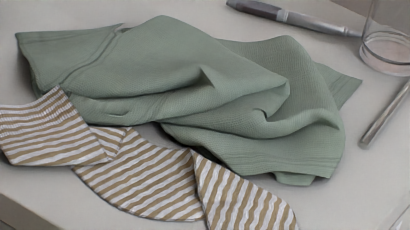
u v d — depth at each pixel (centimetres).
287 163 90.1
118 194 85.8
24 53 97.3
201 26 106.9
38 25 102.6
